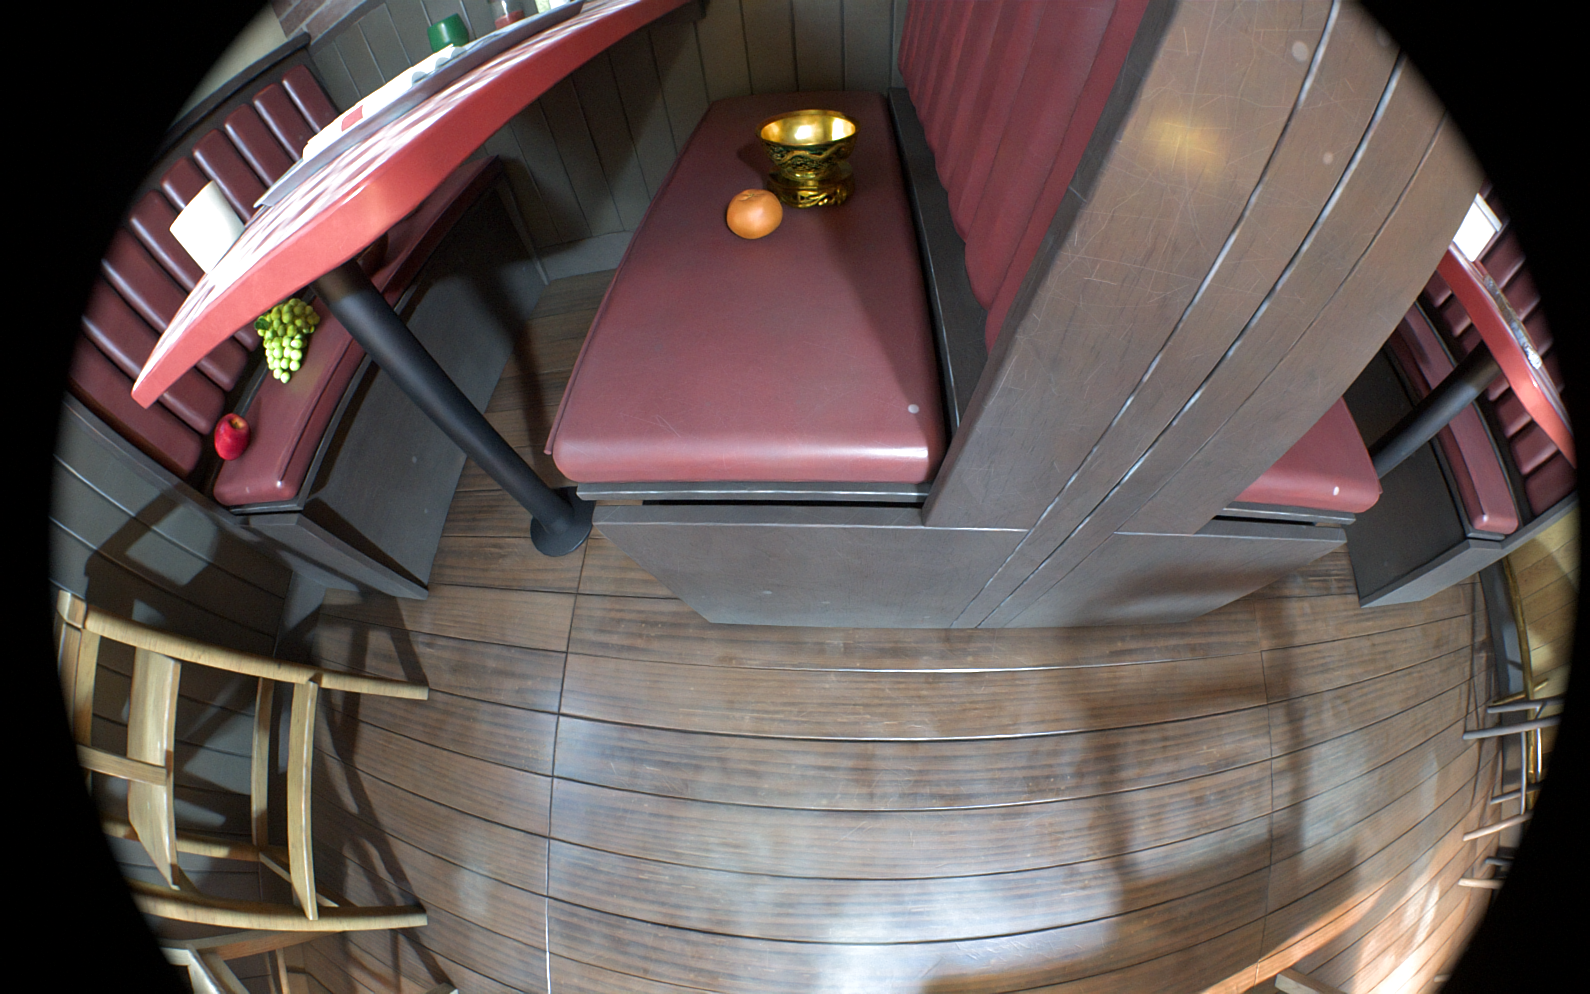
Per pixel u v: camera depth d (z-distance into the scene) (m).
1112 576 0.545
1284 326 0.176
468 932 0.592
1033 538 0.454
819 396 0.408
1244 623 0.753
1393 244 0.098
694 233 0.522
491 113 0.194
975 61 0.309
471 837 0.669
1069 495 0.373
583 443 0.406
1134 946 0.549
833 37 0.652
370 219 0.153
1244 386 0.227
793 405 0.406
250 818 0.507
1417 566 0.549
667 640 0.807
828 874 0.652
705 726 0.750
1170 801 0.646
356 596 0.864
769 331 0.442
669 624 0.817
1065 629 0.780
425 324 0.786
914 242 0.504
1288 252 0.137
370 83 0.505
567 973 0.576
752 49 0.678
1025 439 0.309
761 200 0.462
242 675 0.583
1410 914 0.365
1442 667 0.616
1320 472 0.363
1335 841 0.537
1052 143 0.226
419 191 0.168
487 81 0.184
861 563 0.532
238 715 0.551
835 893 0.640
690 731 0.750
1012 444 0.316
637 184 0.977
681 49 0.665
